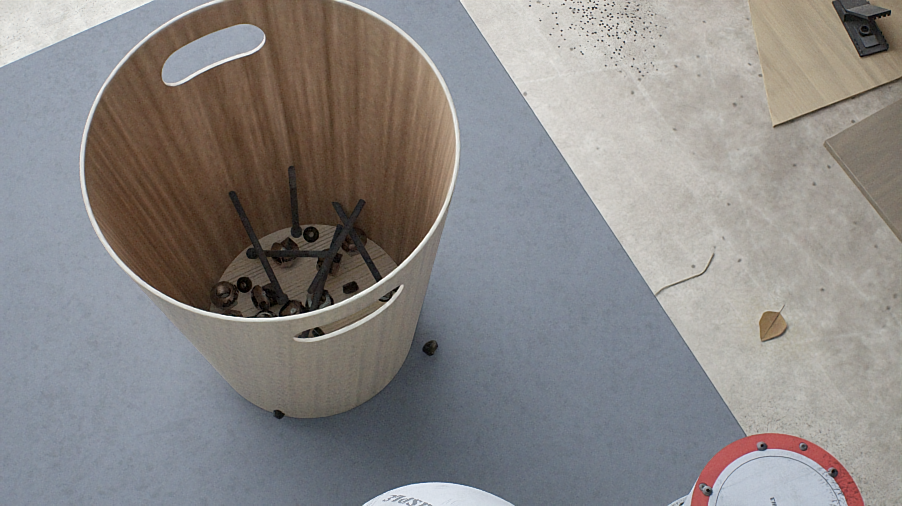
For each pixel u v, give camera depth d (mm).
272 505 1130
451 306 1205
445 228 1237
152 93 1001
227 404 1167
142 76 982
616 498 1132
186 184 1095
